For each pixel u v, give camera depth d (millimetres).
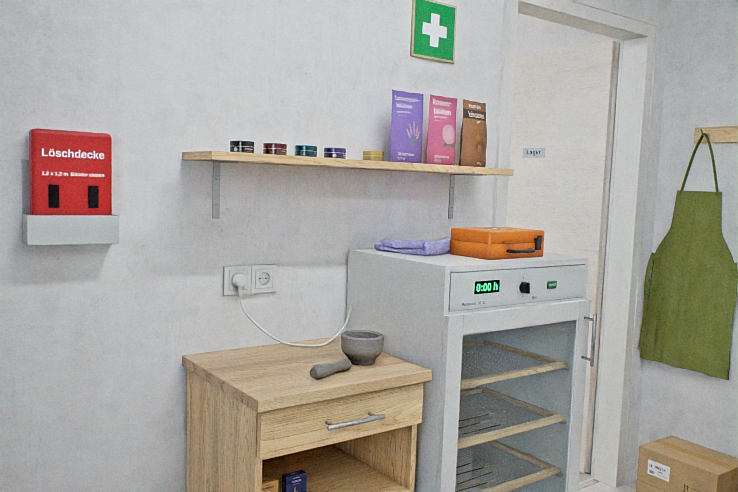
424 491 1933
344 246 2215
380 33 2217
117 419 1834
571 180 3409
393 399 1795
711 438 3058
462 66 2440
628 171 3154
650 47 3074
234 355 1923
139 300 1838
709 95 3026
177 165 1864
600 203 3278
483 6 2472
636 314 3206
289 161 1840
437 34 2347
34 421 1712
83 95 1706
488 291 1942
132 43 1763
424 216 2403
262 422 1569
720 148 2993
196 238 1916
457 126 2454
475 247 2070
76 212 1670
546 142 3528
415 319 1946
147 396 1877
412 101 2206
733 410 2977
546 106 3522
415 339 1948
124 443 1852
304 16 2049
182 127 1862
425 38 2318
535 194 3594
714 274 2977
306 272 2139
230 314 2000
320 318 2187
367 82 2206
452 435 1888
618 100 3199
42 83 1649
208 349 1970
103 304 1784
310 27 2064
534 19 3800
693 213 3054
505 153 2591
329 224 2172
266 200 2033
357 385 1702
